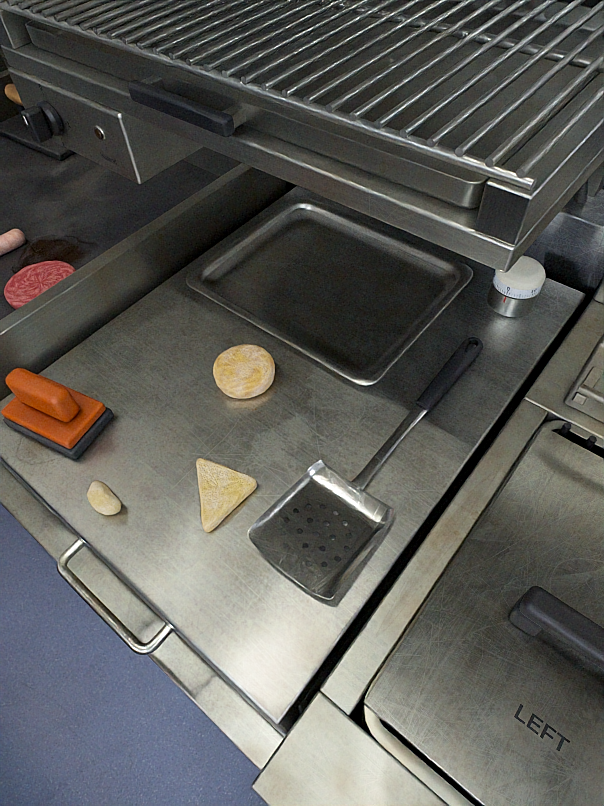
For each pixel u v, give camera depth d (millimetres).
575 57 400
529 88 364
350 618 491
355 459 591
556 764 409
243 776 1160
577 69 481
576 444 577
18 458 610
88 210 908
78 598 1406
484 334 695
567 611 428
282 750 432
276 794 415
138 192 935
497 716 429
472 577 497
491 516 532
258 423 625
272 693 457
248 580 516
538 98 450
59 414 581
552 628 425
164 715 1236
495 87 367
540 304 723
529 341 684
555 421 610
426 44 416
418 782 416
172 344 707
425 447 597
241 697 722
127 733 1217
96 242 854
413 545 574
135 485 583
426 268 771
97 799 1146
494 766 410
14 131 1060
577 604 478
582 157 361
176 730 1217
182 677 739
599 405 591
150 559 532
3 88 1088
